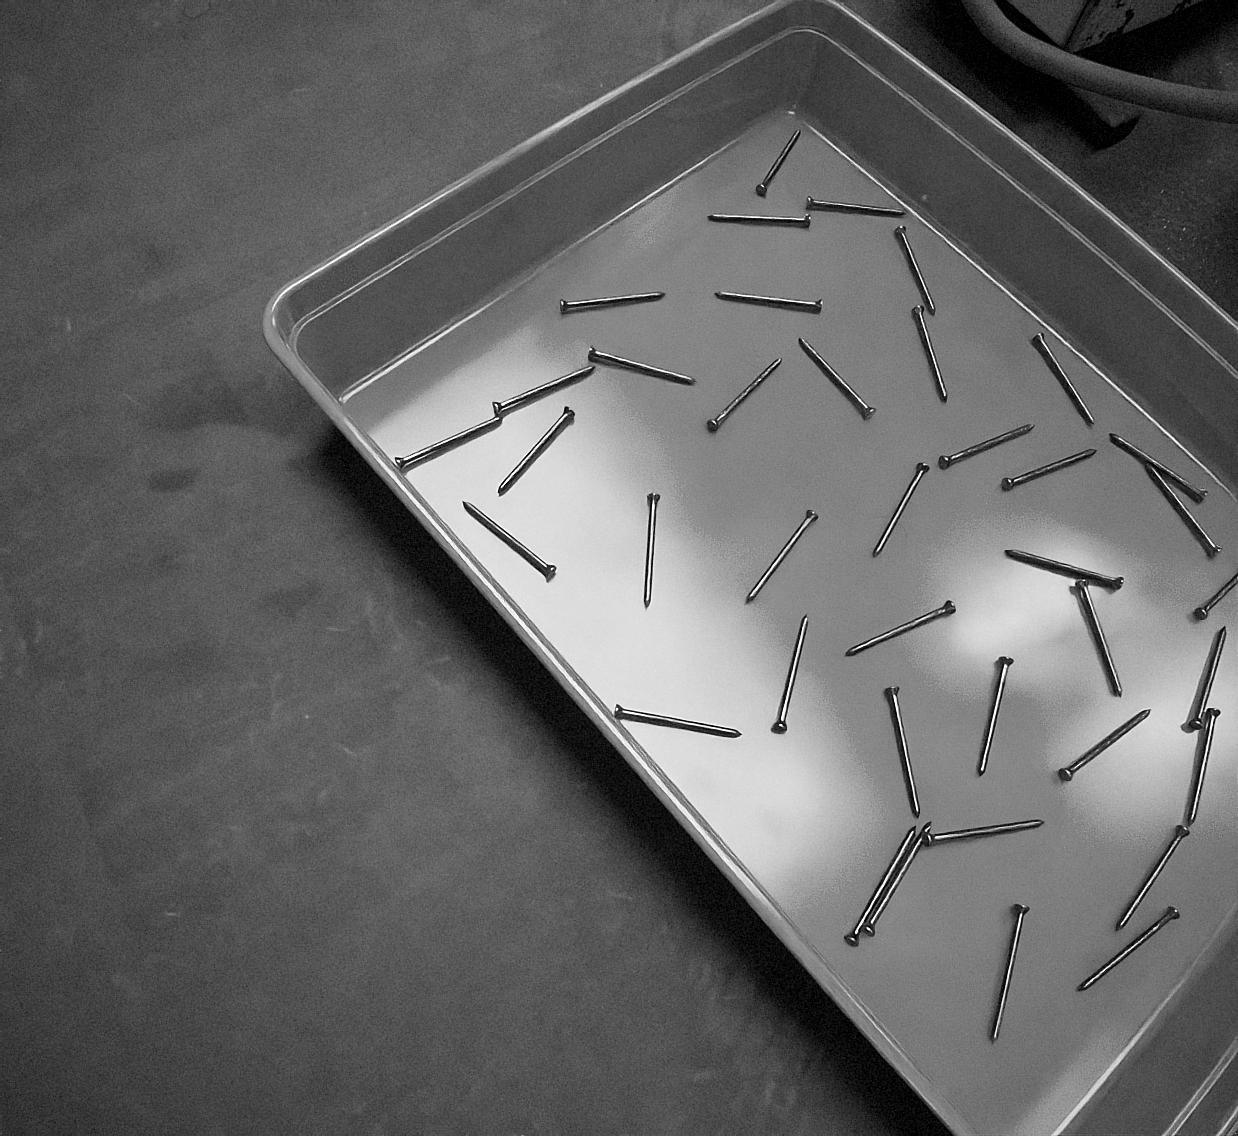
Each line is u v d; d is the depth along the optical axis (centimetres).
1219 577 39.6
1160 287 38.9
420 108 47.0
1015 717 36.8
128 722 35.0
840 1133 31.3
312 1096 30.7
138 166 44.8
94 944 32.0
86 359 40.6
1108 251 39.9
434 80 47.8
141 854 33.3
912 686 37.0
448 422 40.2
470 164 45.8
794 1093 31.6
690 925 33.5
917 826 35.0
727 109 45.1
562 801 34.8
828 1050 32.2
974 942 33.6
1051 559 39.4
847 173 46.7
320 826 34.0
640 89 40.3
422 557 38.1
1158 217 47.5
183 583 37.1
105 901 32.6
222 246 43.2
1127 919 33.7
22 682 35.2
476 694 36.1
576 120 39.1
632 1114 31.2
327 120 46.4
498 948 32.8
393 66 48.1
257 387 40.5
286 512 38.5
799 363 42.3
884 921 33.7
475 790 34.8
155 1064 30.7
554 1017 32.1
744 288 43.7
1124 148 49.2
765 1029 32.3
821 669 37.0
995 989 33.0
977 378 42.5
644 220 44.8
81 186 44.3
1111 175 48.3
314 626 36.8
